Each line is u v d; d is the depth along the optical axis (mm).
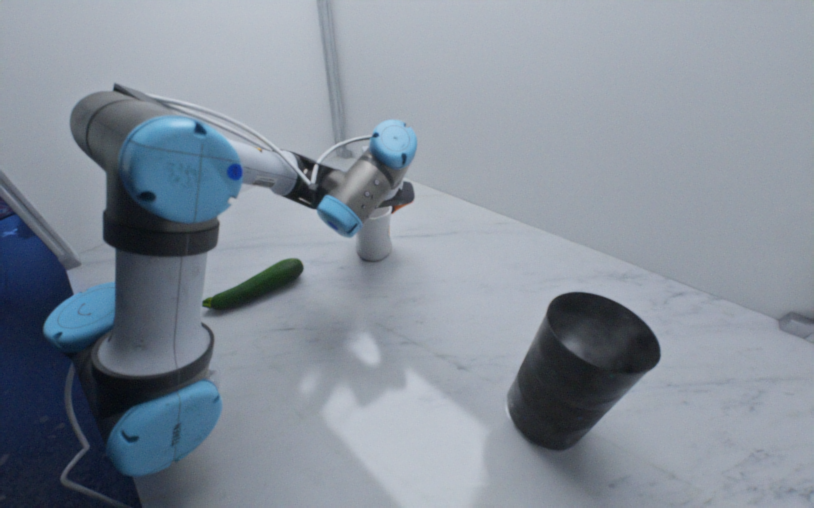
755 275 543
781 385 457
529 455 394
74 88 629
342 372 489
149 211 219
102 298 348
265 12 821
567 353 294
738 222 526
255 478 381
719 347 509
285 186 412
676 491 362
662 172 564
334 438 414
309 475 382
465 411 438
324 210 375
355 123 1082
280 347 528
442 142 867
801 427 412
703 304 581
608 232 677
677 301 588
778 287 530
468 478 376
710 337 525
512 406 416
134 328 249
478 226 801
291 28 886
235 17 778
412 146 391
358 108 1036
